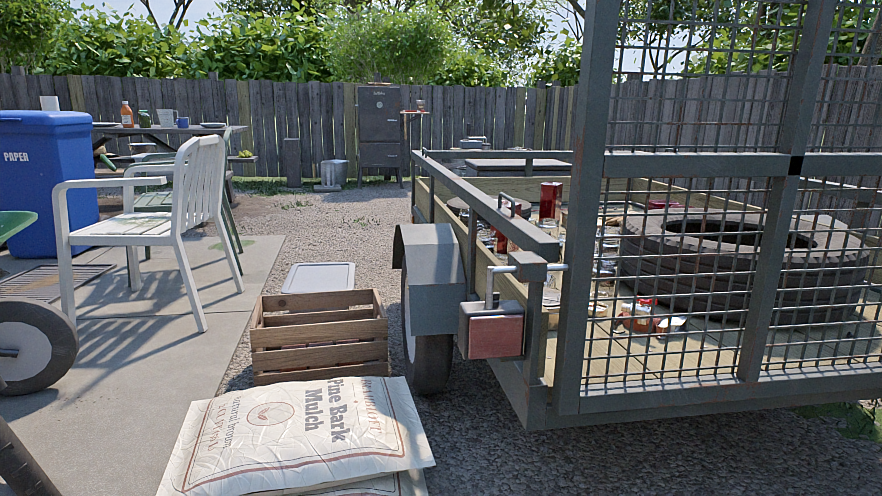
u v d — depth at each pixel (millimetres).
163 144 4422
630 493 1357
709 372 1086
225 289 2748
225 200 3270
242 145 6347
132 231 2170
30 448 1481
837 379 1068
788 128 911
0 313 1643
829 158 924
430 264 1541
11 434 929
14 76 5747
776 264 965
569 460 1482
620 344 1211
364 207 5018
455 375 1933
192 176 2215
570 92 6109
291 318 2044
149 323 2315
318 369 1795
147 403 1707
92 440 1519
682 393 1008
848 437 1612
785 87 912
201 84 6089
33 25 7773
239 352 2079
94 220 3438
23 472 939
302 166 6537
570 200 891
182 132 4122
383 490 1247
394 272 3106
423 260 1546
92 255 3301
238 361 2011
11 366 1690
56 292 2637
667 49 850
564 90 6293
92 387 1796
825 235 1476
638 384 1015
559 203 2479
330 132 6486
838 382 1070
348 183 6434
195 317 2210
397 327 2336
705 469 1451
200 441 1264
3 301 1653
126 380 1844
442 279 1515
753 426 1655
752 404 1107
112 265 3049
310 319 2064
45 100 3951
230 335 2210
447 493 1347
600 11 785
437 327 1482
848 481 1422
